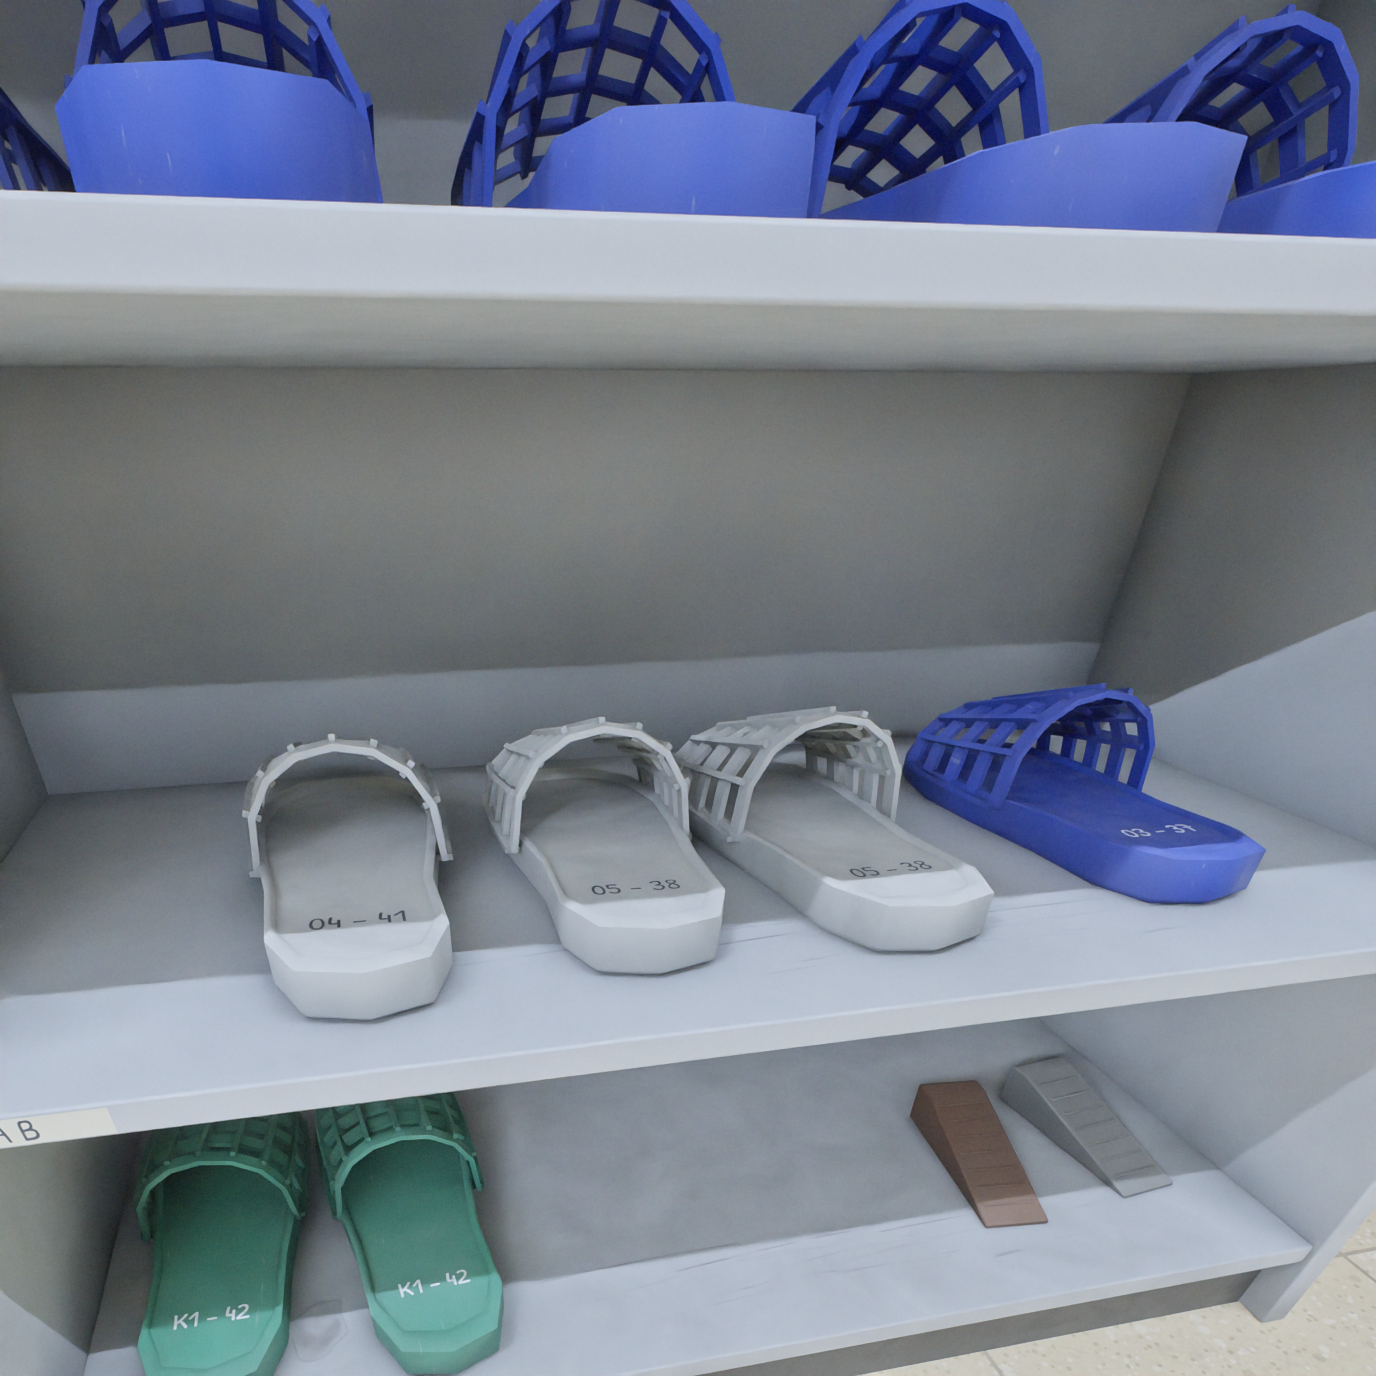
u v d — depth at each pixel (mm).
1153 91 313
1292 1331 578
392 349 330
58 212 173
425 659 545
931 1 278
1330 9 440
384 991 330
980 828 497
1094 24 432
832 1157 606
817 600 571
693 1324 495
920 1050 708
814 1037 348
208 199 176
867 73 303
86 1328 485
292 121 194
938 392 514
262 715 545
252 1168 508
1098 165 229
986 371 505
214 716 540
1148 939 391
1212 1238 545
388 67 393
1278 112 330
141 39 271
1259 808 521
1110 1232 549
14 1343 402
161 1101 304
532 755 410
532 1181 588
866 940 380
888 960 377
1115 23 433
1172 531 563
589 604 545
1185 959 377
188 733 543
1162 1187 581
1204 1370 555
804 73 421
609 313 219
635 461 504
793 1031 344
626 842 435
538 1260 533
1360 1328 580
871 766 460
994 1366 558
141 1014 344
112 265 179
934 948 377
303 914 368
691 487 517
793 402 502
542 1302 507
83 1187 510
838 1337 490
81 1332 477
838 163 444
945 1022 358
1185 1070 612
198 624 509
